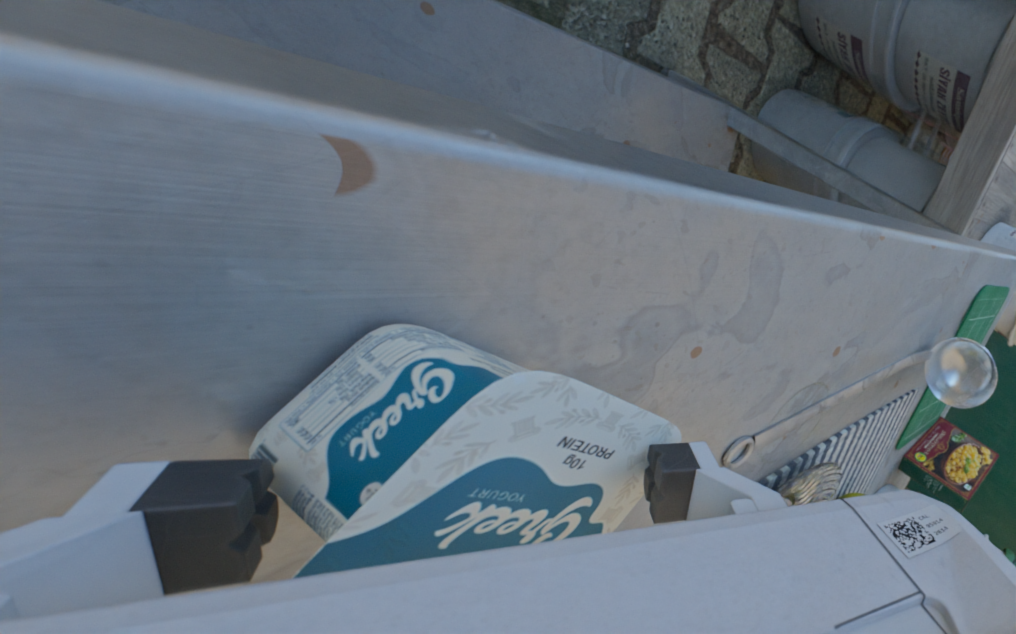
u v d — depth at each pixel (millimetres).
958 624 98
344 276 99
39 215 69
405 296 110
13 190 66
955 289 487
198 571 79
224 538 79
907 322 417
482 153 108
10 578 61
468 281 119
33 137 65
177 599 57
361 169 93
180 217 79
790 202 217
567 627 70
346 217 95
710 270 186
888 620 96
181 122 74
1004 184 995
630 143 727
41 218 69
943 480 740
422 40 492
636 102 702
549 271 134
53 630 51
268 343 95
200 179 78
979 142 894
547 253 131
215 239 83
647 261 159
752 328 230
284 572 120
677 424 221
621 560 83
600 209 136
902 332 421
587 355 160
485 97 558
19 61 63
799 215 215
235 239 85
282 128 83
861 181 787
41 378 76
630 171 142
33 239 69
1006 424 2950
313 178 88
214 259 84
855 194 796
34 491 81
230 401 95
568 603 73
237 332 91
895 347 427
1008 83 853
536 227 125
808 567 98
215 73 78
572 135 144
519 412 96
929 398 664
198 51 81
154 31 80
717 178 187
